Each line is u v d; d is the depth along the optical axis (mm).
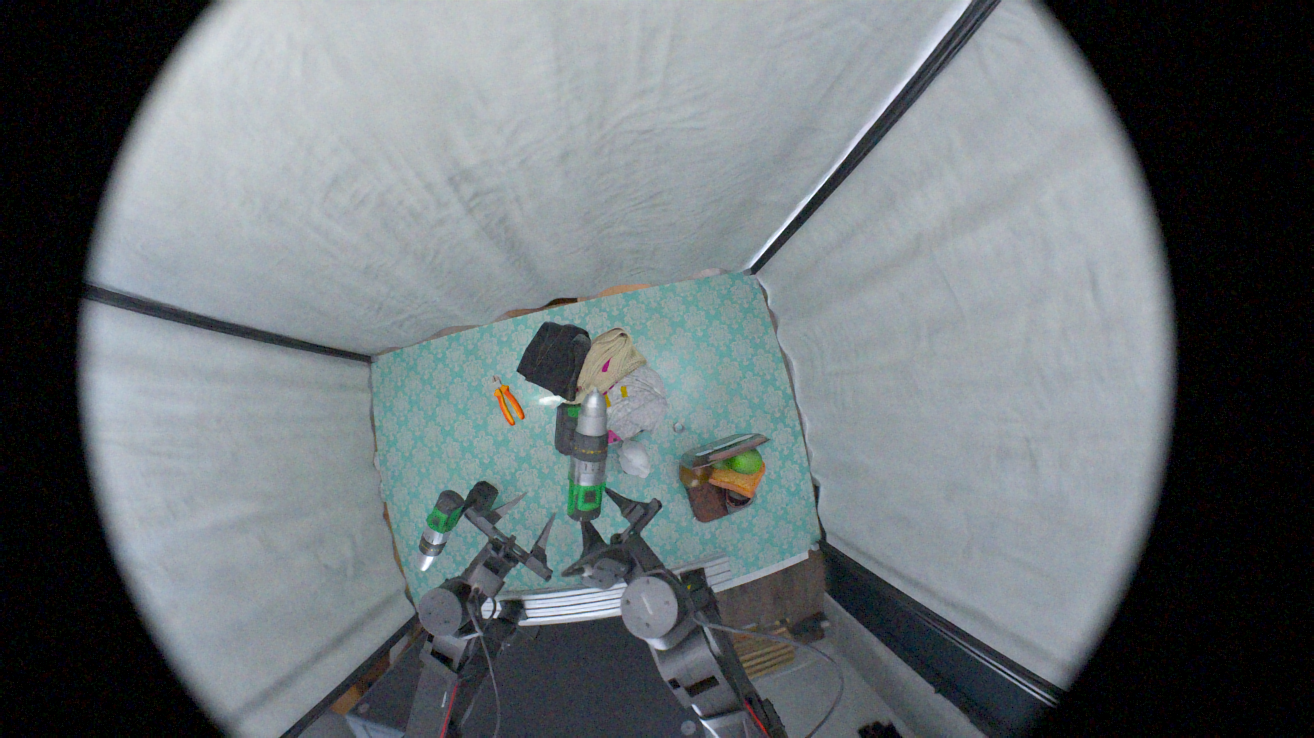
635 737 585
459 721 226
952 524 264
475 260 461
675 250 573
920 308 307
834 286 488
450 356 706
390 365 700
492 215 362
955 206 213
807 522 629
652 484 652
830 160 341
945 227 235
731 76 212
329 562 398
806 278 551
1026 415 166
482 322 704
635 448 555
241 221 168
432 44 132
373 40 104
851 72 198
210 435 230
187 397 196
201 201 113
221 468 237
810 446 653
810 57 184
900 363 360
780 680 1095
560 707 739
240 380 307
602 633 1203
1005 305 183
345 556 444
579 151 289
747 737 152
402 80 147
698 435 673
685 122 274
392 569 569
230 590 173
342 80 120
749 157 338
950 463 271
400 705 621
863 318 421
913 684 549
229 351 288
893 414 388
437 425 672
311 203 207
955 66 127
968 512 234
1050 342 132
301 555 345
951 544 261
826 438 582
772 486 649
